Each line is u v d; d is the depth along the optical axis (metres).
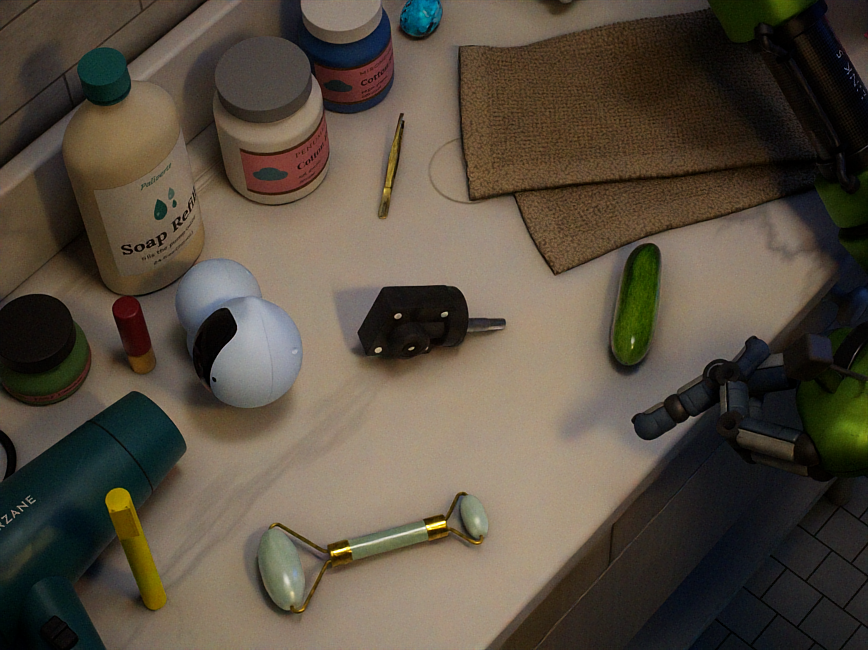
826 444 1.099
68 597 1.200
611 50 1.478
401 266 1.391
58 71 1.328
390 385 1.337
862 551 2.198
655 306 1.336
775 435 1.119
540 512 1.279
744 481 1.639
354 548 1.250
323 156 1.414
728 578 1.996
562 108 1.454
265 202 1.421
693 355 1.342
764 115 1.443
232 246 1.406
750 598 2.171
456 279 1.383
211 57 1.417
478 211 1.416
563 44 1.480
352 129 1.462
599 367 1.339
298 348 1.273
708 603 1.982
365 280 1.386
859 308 1.470
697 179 1.419
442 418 1.321
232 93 1.349
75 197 1.383
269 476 1.301
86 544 1.218
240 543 1.275
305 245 1.405
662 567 1.585
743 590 2.177
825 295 1.485
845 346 1.108
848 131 1.290
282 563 1.235
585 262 1.388
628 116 1.447
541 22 1.514
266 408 1.330
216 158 1.451
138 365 1.338
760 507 2.040
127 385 1.345
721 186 1.415
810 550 2.201
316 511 1.286
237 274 1.305
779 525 2.027
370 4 1.410
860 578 2.179
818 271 1.376
